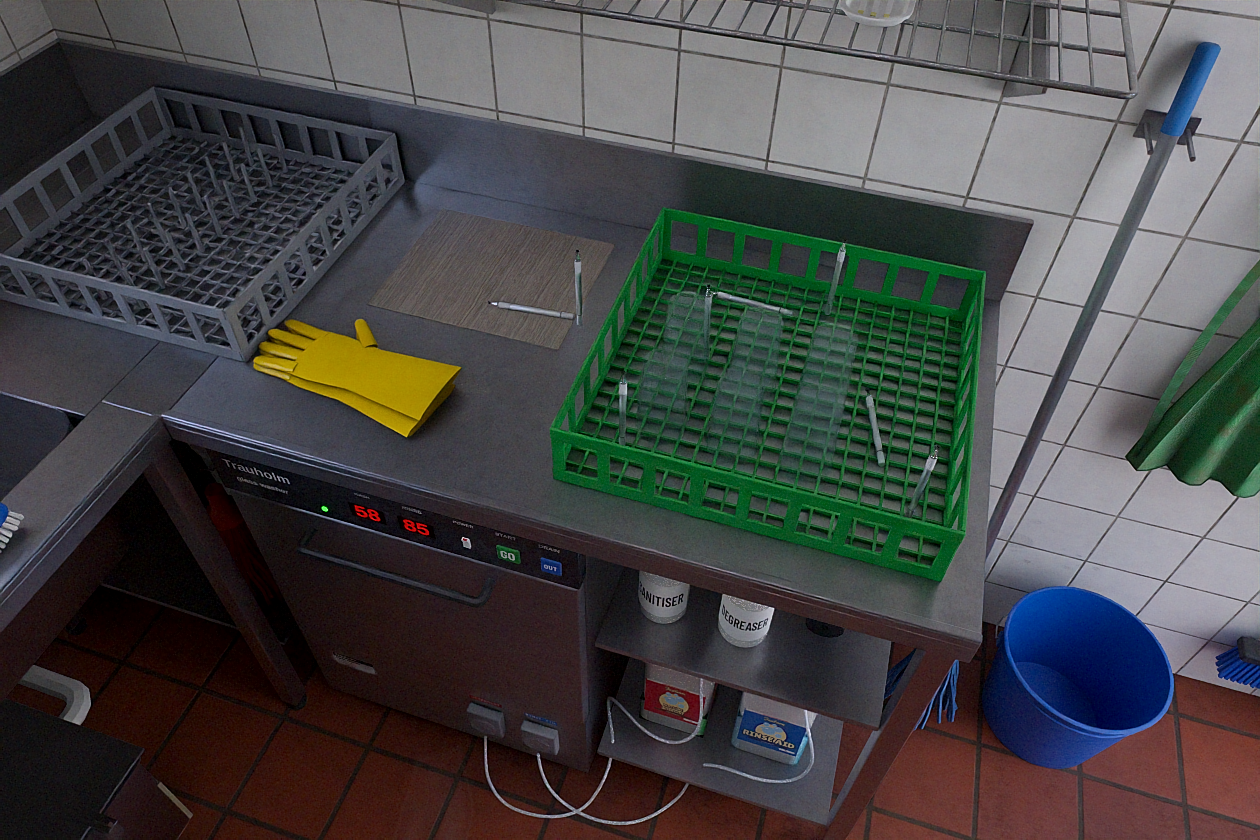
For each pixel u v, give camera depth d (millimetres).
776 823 1751
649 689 1624
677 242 1522
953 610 1052
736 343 1350
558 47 1370
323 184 1614
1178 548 1710
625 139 1448
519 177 1550
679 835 1733
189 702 1896
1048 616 1881
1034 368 1519
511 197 1587
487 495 1154
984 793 1797
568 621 1343
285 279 1350
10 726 1520
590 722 1656
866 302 1425
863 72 1254
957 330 1377
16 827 1411
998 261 1381
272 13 1485
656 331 1370
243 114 1627
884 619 1044
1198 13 1080
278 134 1635
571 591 1275
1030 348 1493
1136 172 1236
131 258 1468
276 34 1512
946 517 1118
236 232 1510
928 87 1241
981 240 1365
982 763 1838
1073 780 1817
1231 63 1107
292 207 1562
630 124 1426
